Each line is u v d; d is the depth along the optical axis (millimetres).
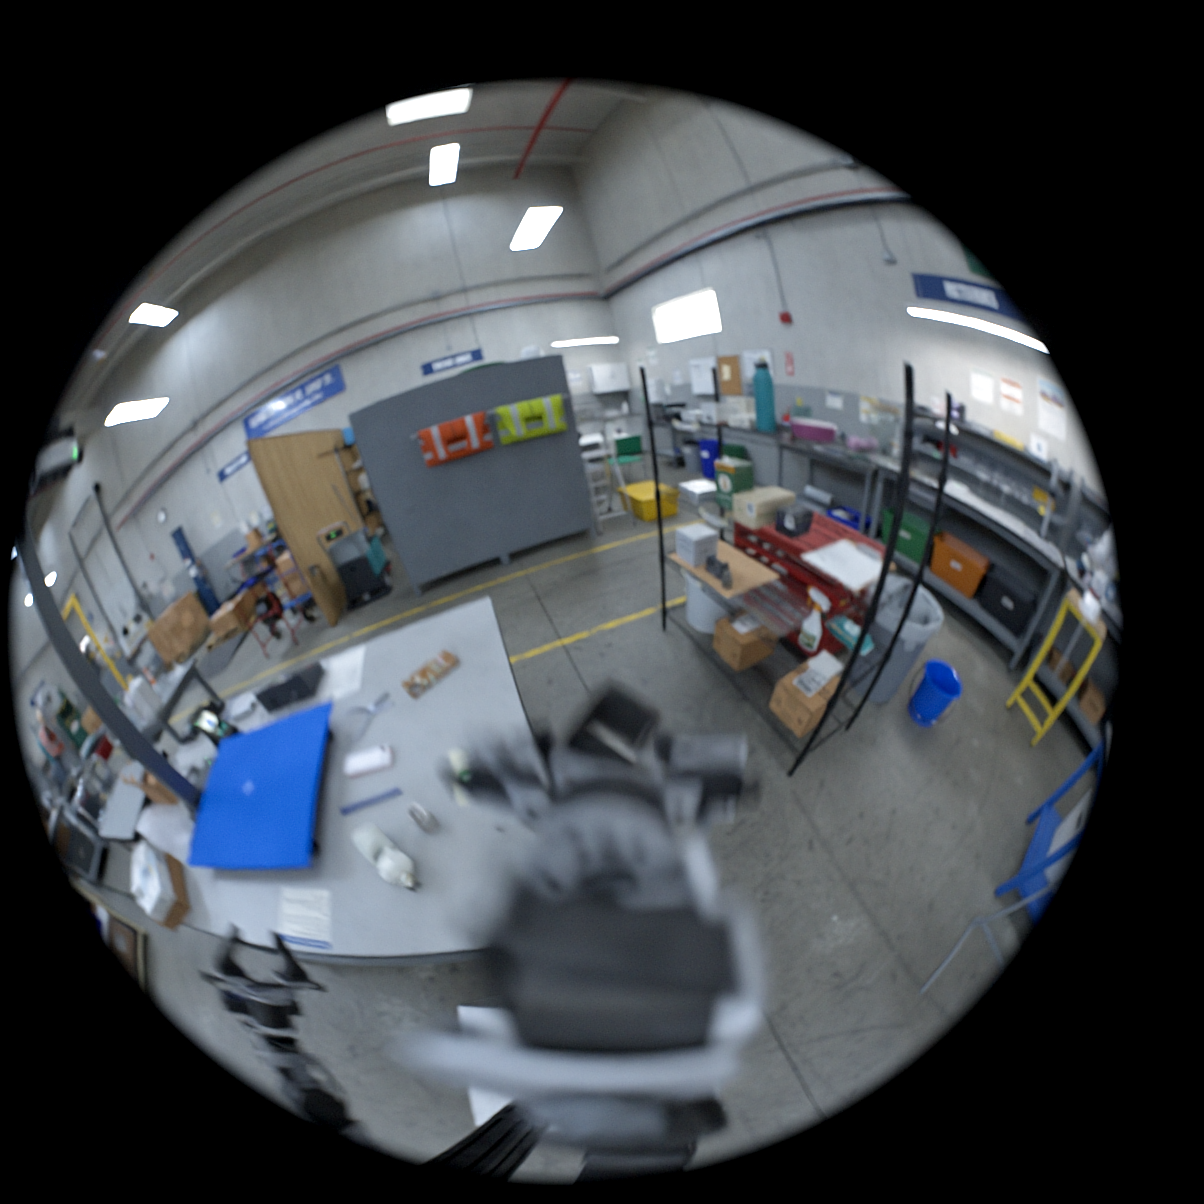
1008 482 753
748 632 1461
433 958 700
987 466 946
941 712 954
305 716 679
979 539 1290
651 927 52
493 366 2179
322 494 3328
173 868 293
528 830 50
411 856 450
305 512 2837
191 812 450
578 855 101
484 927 50
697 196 1513
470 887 404
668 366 4524
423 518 2730
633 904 66
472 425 2306
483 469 2666
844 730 1242
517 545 3156
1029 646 866
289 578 3418
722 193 1239
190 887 296
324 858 439
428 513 2721
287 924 312
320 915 343
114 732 255
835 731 1139
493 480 2748
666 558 1744
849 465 2060
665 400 5114
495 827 482
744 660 1475
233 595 2380
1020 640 843
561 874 102
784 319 2153
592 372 5557
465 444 2444
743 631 1473
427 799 539
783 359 2548
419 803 533
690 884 85
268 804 474
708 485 1456
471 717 683
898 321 1003
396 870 388
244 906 315
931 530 612
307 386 4073
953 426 1121
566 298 4523
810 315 1830
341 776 595
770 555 1627
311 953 279
